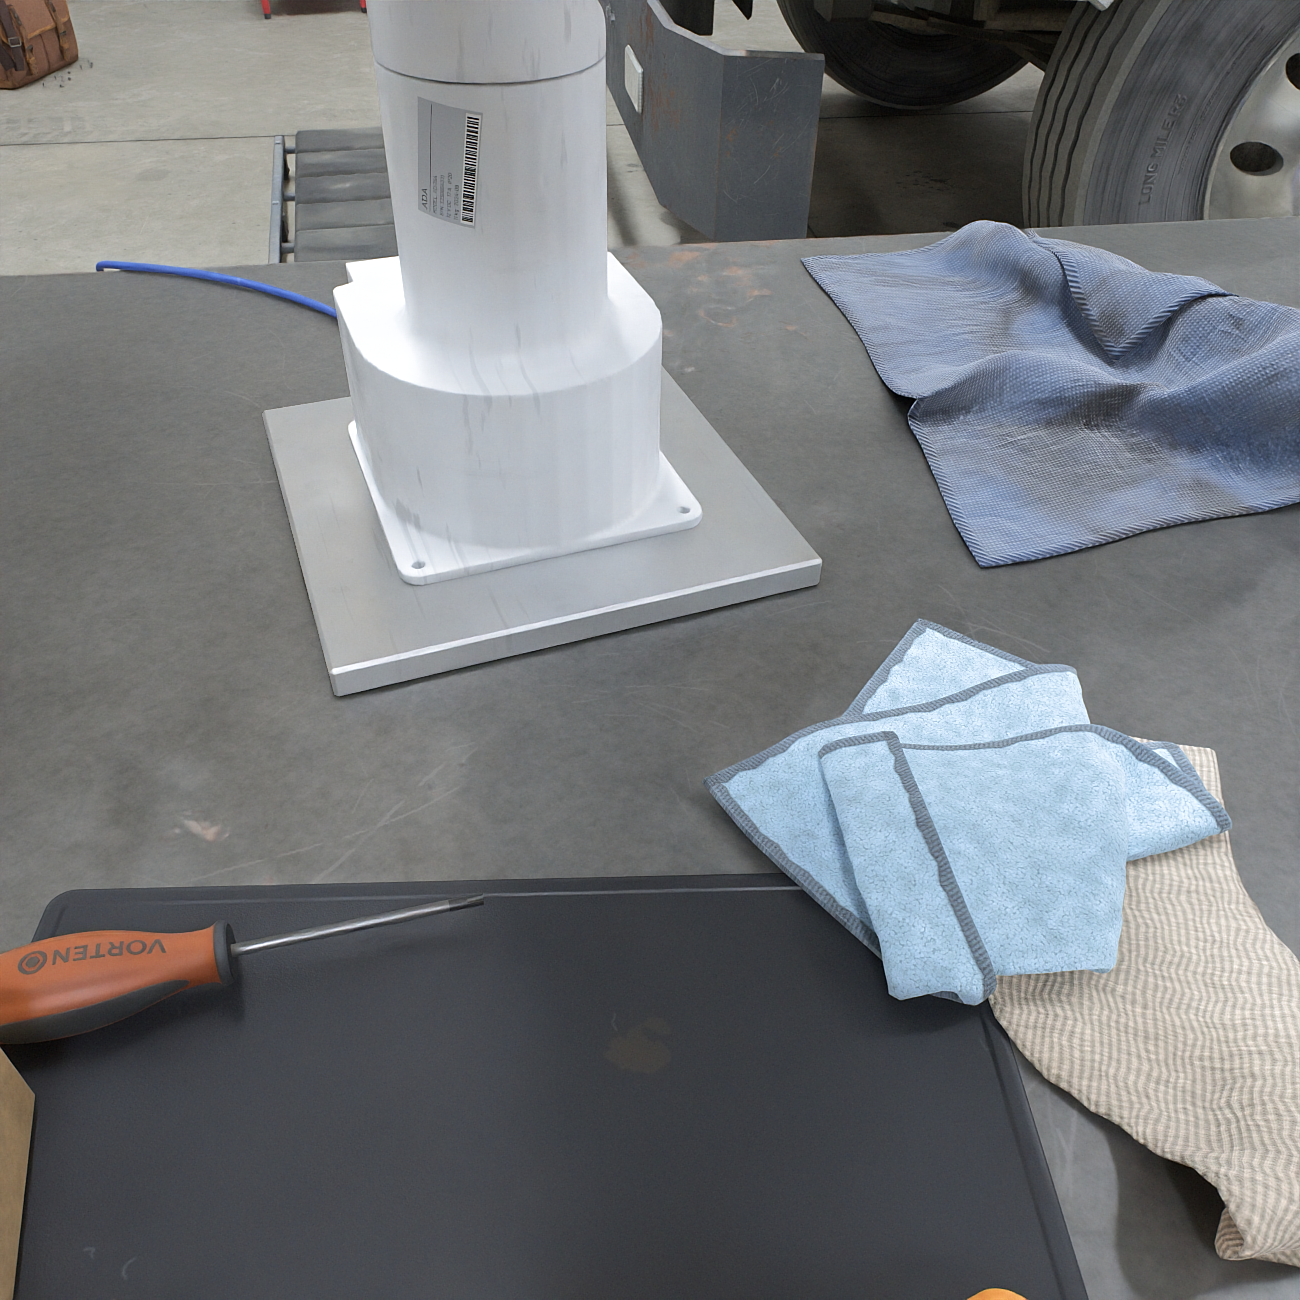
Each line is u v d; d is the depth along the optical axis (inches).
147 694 16.70
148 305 26.38
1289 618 18.39
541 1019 12.78
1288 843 14.91
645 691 16.90
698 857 14.60
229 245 113.89
